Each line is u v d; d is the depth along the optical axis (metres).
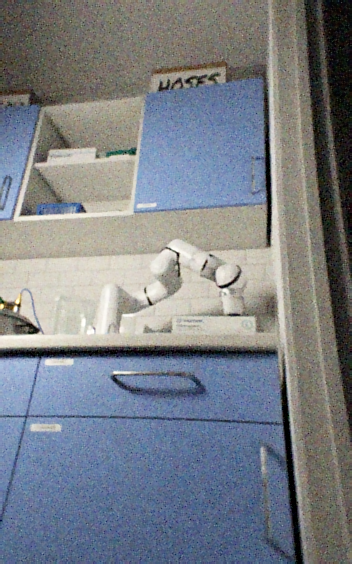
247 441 0.937
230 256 1.832
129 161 1.828
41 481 0.984
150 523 0.905
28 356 1.131
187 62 2.330
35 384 1.091
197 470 0.930
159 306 1.788
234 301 1.313
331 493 0.719
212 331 1.103
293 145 1.058
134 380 1.045
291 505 1.269
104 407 1.030
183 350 1.058
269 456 0.917
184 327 1.117
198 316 1.127
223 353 1.034
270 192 1.730
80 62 2.376
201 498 0.906
